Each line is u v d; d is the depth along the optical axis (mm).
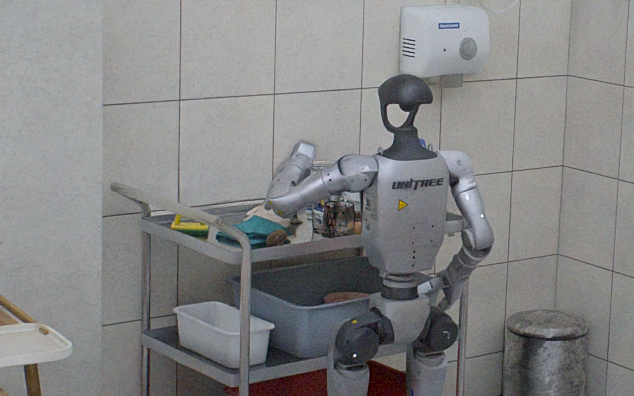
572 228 5539
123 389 4607
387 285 4152
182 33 4538
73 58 4277
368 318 4138
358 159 4042
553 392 5290
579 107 5464
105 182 4463
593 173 5442
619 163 5345
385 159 4048
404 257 4102
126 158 4492
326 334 4421
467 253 4215
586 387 5553
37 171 4265
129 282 4562
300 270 4771
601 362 5486
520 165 5427
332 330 4161
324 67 4861
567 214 5553
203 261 4705
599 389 5505
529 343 5272
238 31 4651
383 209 4046
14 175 4226
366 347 4114
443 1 5106
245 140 4727
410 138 4086
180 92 4566
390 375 4890
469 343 5415
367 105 4985
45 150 4270
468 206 4159
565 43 5466
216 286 4747
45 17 4208
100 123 4358
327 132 4907
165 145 4563
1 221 4224
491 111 5307
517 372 5314
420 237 4115
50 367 4383
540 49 5398
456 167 4161
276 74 4757
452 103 5197
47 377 4383
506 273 5469
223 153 4687
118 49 4421
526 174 5452
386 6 4968
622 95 5306
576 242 5530
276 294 4720
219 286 4754
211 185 4679
